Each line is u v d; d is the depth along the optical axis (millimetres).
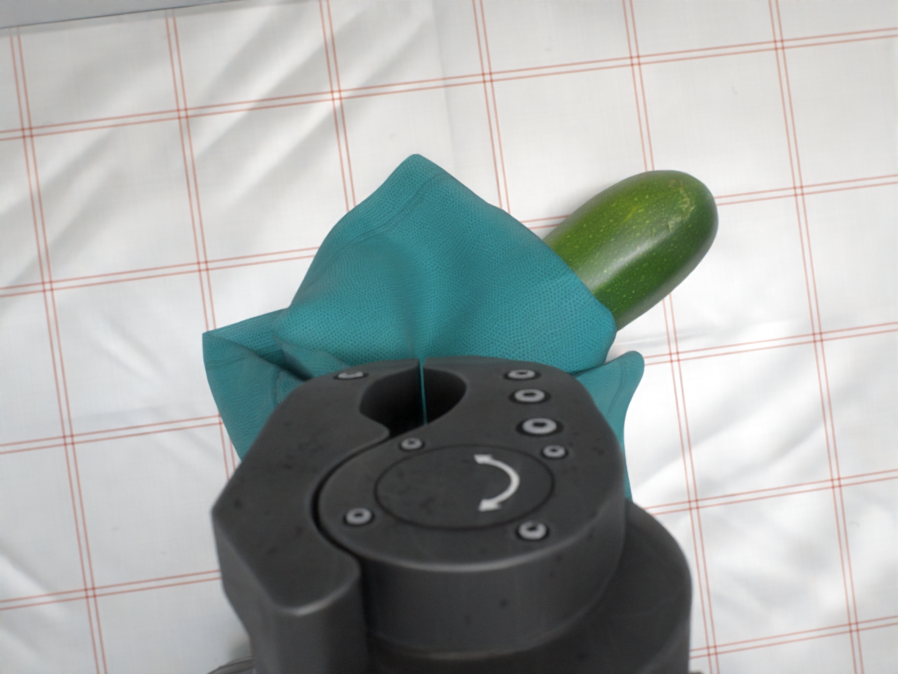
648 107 327
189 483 317
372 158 320
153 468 316
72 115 314
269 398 269
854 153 332
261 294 318
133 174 315
